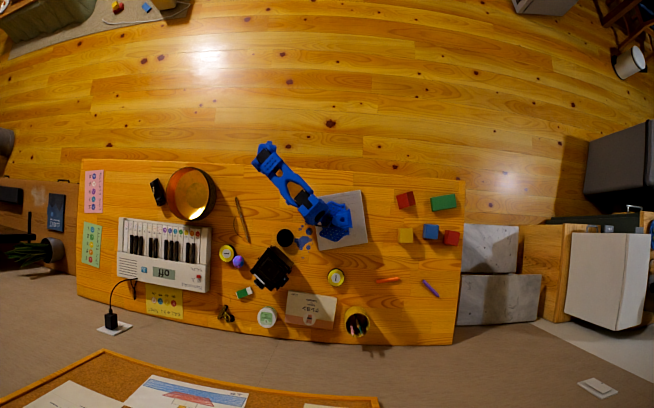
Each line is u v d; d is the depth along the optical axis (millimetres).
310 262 1075
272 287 930
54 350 611
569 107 1780
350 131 1821
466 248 1518
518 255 1609
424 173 1794
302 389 723
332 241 1059
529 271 1473
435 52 1830
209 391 625
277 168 871
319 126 1828
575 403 523
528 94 1795
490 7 1836
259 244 1084
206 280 1044
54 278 1240
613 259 888
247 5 1890
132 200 1109
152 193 1107
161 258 1053
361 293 1063
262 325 1027
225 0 1898
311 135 1827
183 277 1036
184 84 1874
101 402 466
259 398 633
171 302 1082
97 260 1101
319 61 1850
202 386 641
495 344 1018
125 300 1090
